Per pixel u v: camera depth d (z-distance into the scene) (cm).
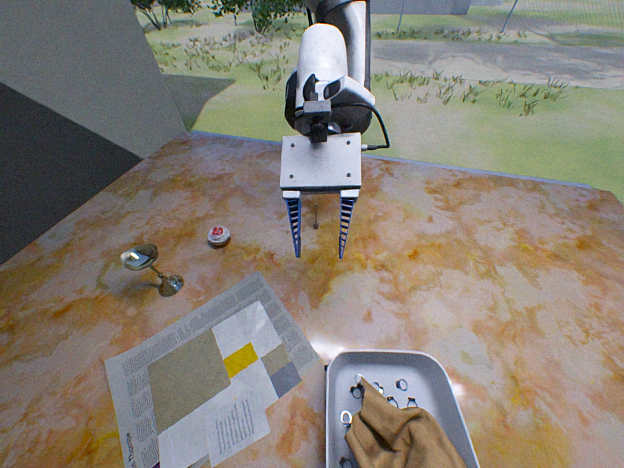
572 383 48.3
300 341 54.8
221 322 58.1
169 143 117.6
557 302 59.5
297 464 41.5
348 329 56.4
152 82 247.3
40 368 52.5
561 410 45.5
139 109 240.0
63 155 189.1
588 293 60.9
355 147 35.2
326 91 32.8
